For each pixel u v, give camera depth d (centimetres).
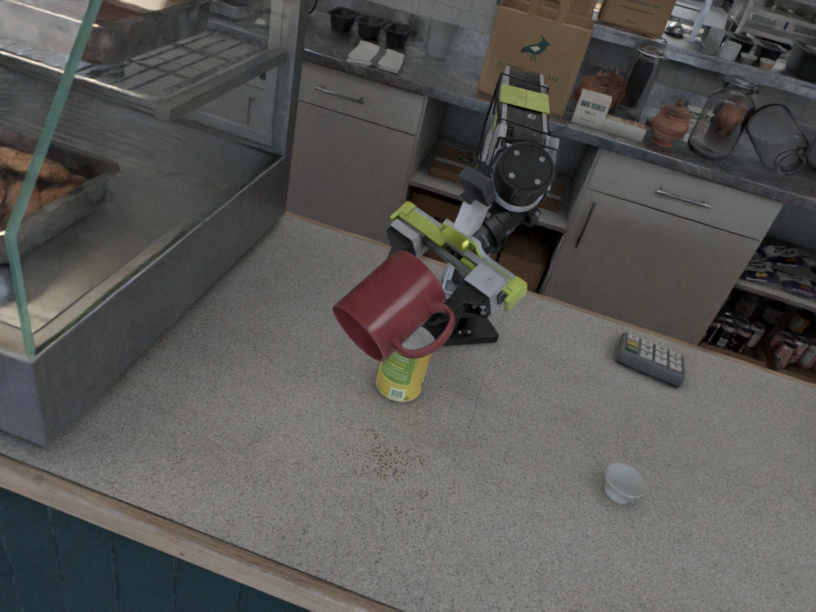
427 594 78.0
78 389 83.2
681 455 106.5
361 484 89.0
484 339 119.4
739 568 90.4
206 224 103.6
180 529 78.3
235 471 86.5
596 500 95.1
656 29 259.7
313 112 258.1
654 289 258.0
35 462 81.6
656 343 131.7
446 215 276.0
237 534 79.3
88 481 81.0
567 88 235.0
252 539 79.1
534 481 95.7
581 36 224.8
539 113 87.2
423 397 105.3
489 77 240.6
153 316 96.3
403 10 285.6
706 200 234.3
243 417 94.3
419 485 90.8
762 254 267.9
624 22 261.5
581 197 248.5
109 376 89.6
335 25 272.6
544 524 89.8
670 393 119.3
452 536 85.2
